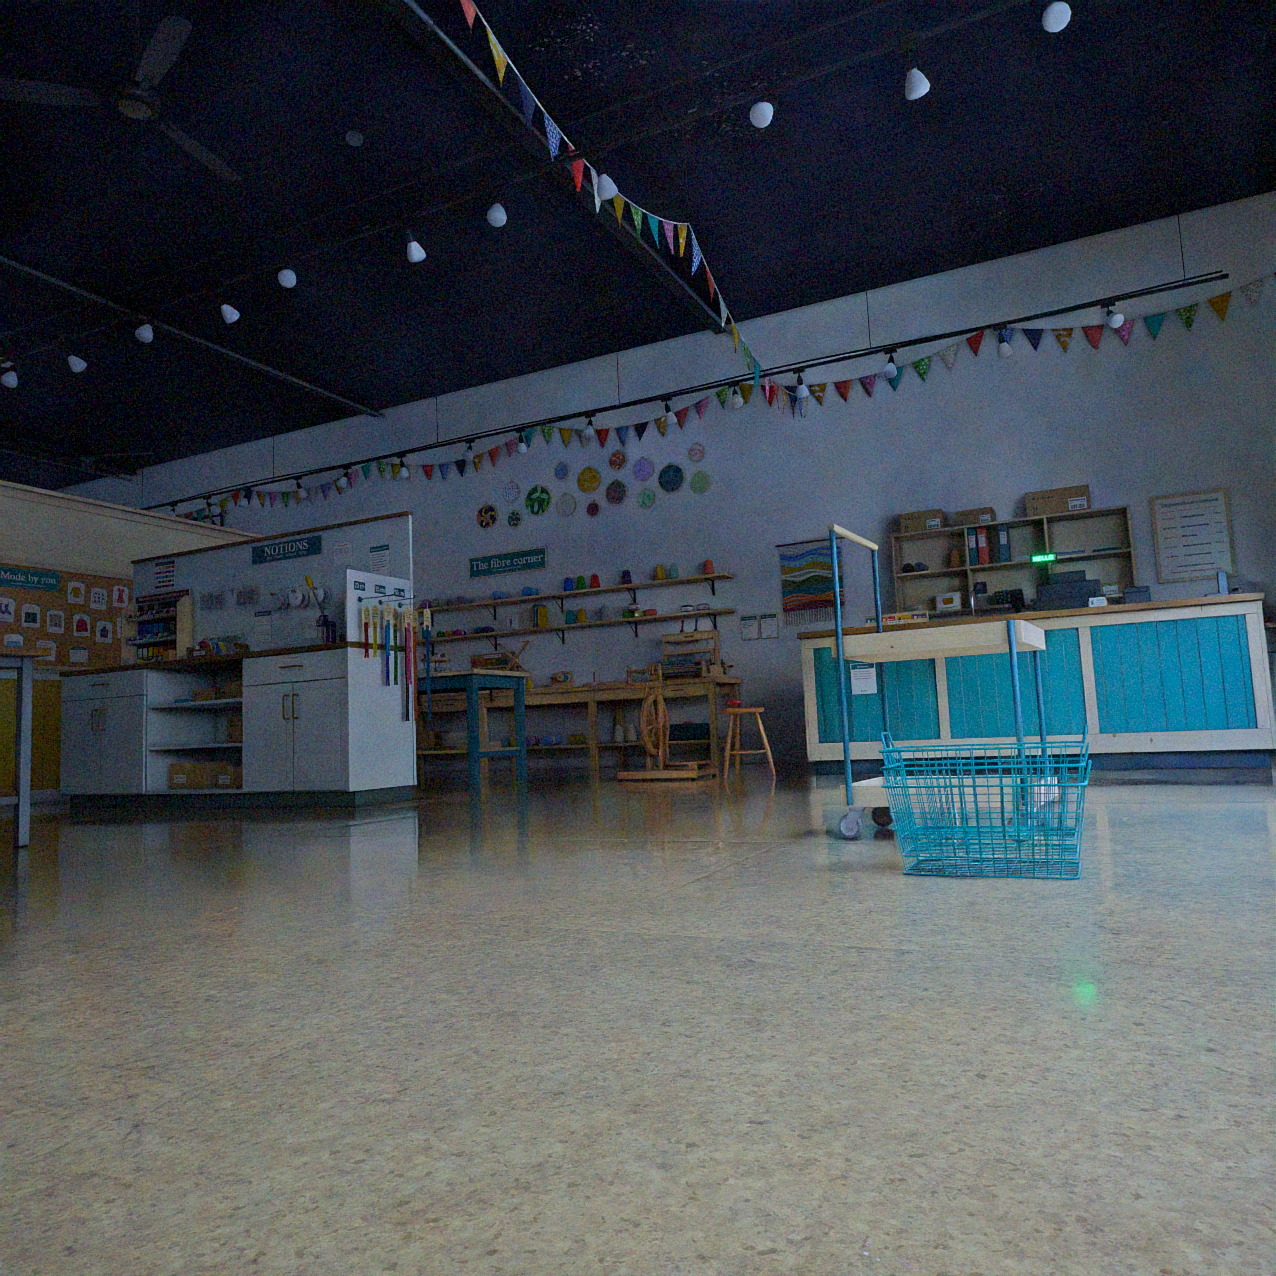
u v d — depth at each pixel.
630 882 2.137
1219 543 7.008
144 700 5.760
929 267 7.986
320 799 5.142
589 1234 0.645
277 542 6.061
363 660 5.140
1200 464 7.116
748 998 1.187
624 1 4.928
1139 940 1.395
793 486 8.542
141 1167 0.780
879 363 8.271
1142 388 7.330
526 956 1.465
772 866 2.283
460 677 7.058
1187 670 5.228
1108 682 5.398
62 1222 0.694
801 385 7.138
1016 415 7.730
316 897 2.121
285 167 6.213
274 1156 0.790
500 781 7.241
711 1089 0.894
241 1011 1.229
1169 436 7.223
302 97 5.549
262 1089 0.946
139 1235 0.670
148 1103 0.922
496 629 9.885
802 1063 0.952
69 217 6.680
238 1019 1.194
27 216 6.645
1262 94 5.909
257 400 10.363
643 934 1.586
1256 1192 0.662
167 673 5.906
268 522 11.508
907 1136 0.775
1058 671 5.519
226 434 11.438
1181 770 5.072
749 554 8.684
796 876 2.118
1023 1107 0.822
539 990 1.267
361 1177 0.745
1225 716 5.131
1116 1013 1.065
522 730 7.525
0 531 6.996
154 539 8.153
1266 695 5.044
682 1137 0.792
